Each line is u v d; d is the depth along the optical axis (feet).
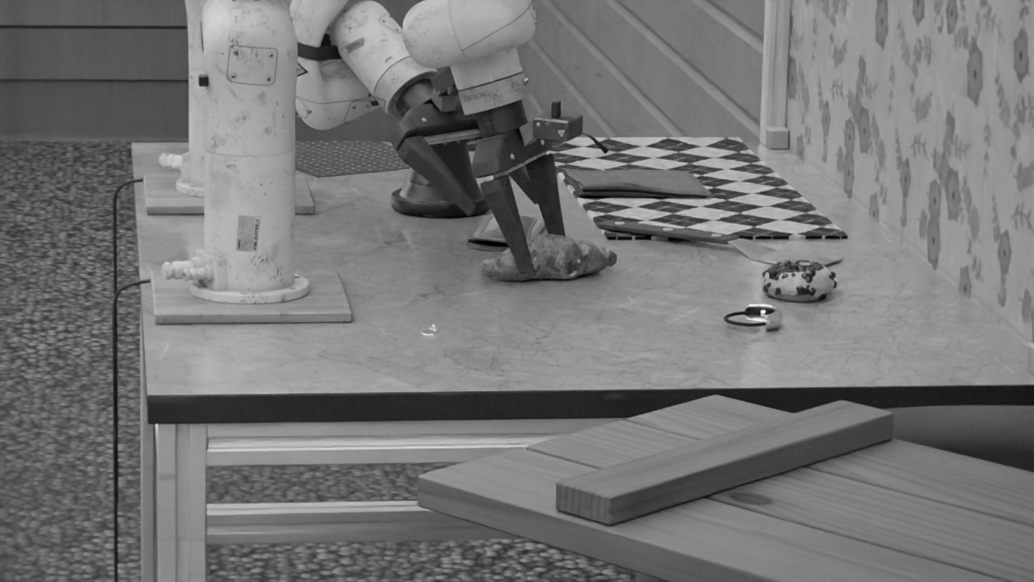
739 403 6.856
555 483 6.214
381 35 11.597
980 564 5.757
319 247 11.660
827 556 5.784
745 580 5.693
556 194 11.342
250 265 10.575
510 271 11.105
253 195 10.522
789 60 13.913
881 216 12.293
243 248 10.561
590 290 11.051
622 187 12.640
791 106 13.880
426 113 11.438
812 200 12.772
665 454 6.213
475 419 9.663
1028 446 7.153
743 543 5.851
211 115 10.512
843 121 12.910
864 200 12.565
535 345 10.234
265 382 9.686
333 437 9.683
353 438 9.692
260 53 10.388
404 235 11.909
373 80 11.573
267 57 10.399
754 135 15.576
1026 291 10.373
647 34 18.841
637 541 5.866
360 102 11.820
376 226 12.063
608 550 5.919
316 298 10.664
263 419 9.571
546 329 10.458
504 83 11.035
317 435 9.640
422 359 10.017
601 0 20.592
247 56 10.385
